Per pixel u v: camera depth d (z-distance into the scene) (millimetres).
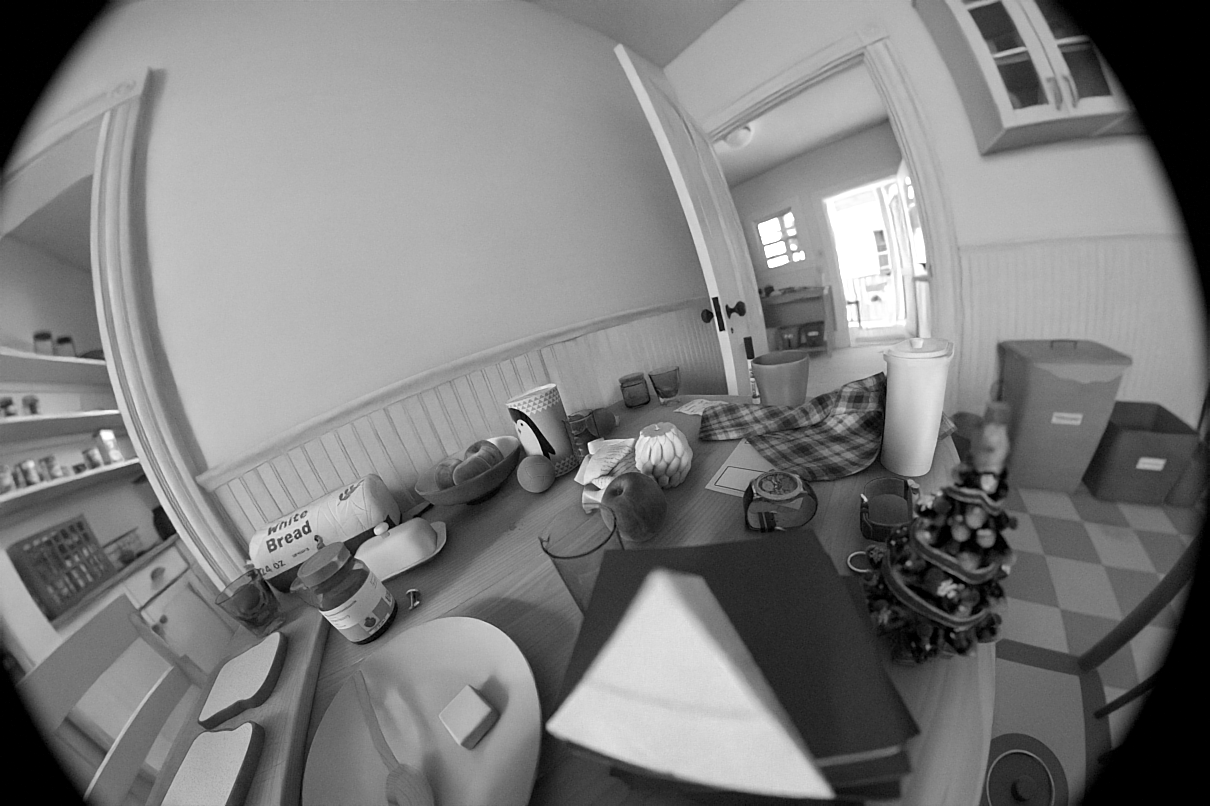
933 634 53
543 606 214
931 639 52
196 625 406
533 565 271
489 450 479
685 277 1063
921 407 150
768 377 388
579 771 84
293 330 373
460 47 423
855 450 243
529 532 333
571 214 724
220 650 451
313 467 410
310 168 323
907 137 425
